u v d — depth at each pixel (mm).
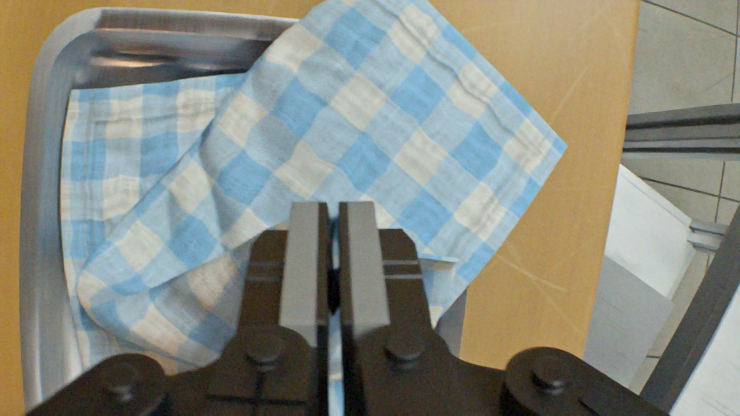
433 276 147
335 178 173
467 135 177
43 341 177
